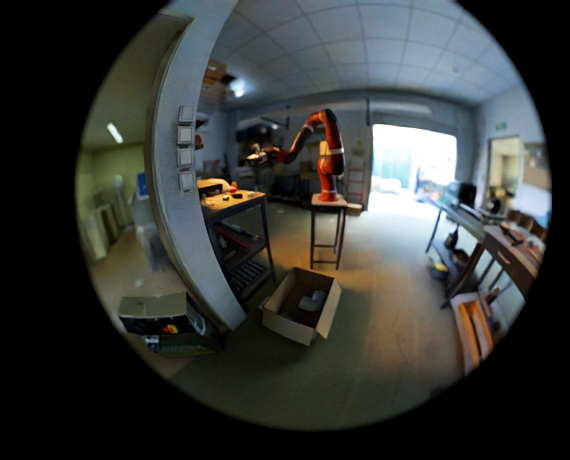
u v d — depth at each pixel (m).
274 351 0.455
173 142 0.307
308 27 0.832
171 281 0.708
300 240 1.884
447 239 1.088
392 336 0.497
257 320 0.681
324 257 1.523
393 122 2.344
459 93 1.156
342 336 0.587
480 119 1.120
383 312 0.731
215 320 0.516
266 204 3.400
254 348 0.445
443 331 0.330
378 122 2.484
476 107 1.119
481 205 1.395
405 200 3.930
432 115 1.826
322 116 0.843
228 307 0.552
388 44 0.911
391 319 0.646
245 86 2.213
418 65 1.092
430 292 0.764
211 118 3.129
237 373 0.218
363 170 2.703
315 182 3.477
